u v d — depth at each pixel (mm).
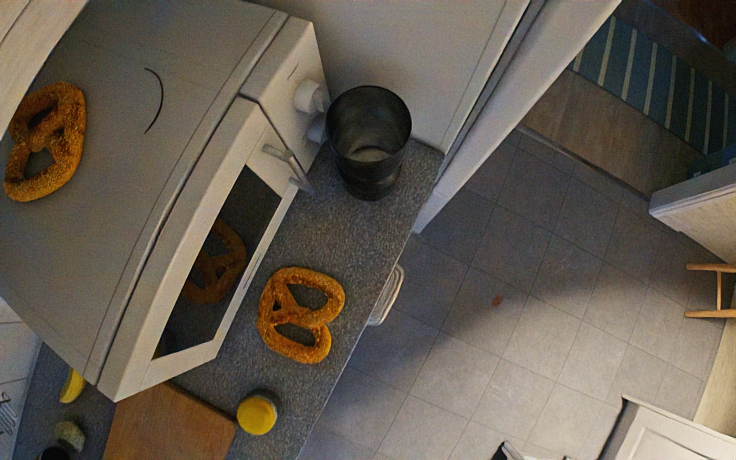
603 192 1492
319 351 529
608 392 1345
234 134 325
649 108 1554
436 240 1483
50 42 170
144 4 358
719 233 1254
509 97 374
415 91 462
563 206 1488
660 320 1384
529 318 1417
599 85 1579
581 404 1344
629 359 1364
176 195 319
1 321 453
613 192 1490
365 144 585
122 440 509
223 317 501
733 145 1182
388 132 515
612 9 206
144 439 509
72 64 350
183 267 331
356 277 567
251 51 338
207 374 548
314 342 552
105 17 359
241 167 359
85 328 297
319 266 571
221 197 347
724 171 1019
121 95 337
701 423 1230
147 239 310
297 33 341
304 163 544
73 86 328
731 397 1134
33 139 307
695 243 1434
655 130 1535
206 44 342
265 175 427
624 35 1630
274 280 544
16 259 312
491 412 1359
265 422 475
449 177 703
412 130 582
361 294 562
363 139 562
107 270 306
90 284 304
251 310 563
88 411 538
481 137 493
